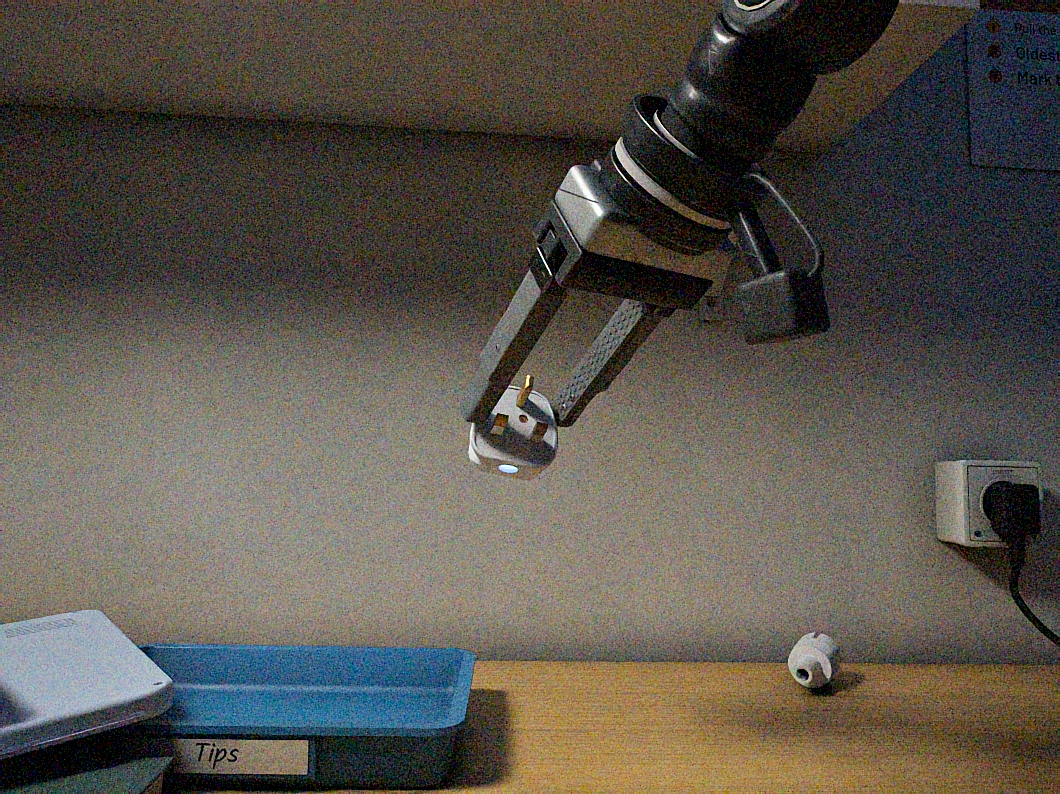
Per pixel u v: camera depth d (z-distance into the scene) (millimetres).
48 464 610
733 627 640
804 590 648
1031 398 684
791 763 404
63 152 638
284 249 644
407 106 622
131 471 615
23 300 622
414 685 496
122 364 623
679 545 644
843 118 623
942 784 381
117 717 331
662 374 659
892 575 656
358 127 661
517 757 402
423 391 641
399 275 650
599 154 676
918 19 487
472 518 633
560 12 490
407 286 649
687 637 636
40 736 311
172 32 524
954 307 688
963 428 676
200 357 629
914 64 540
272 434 627
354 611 617
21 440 611
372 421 635
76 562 604
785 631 643
